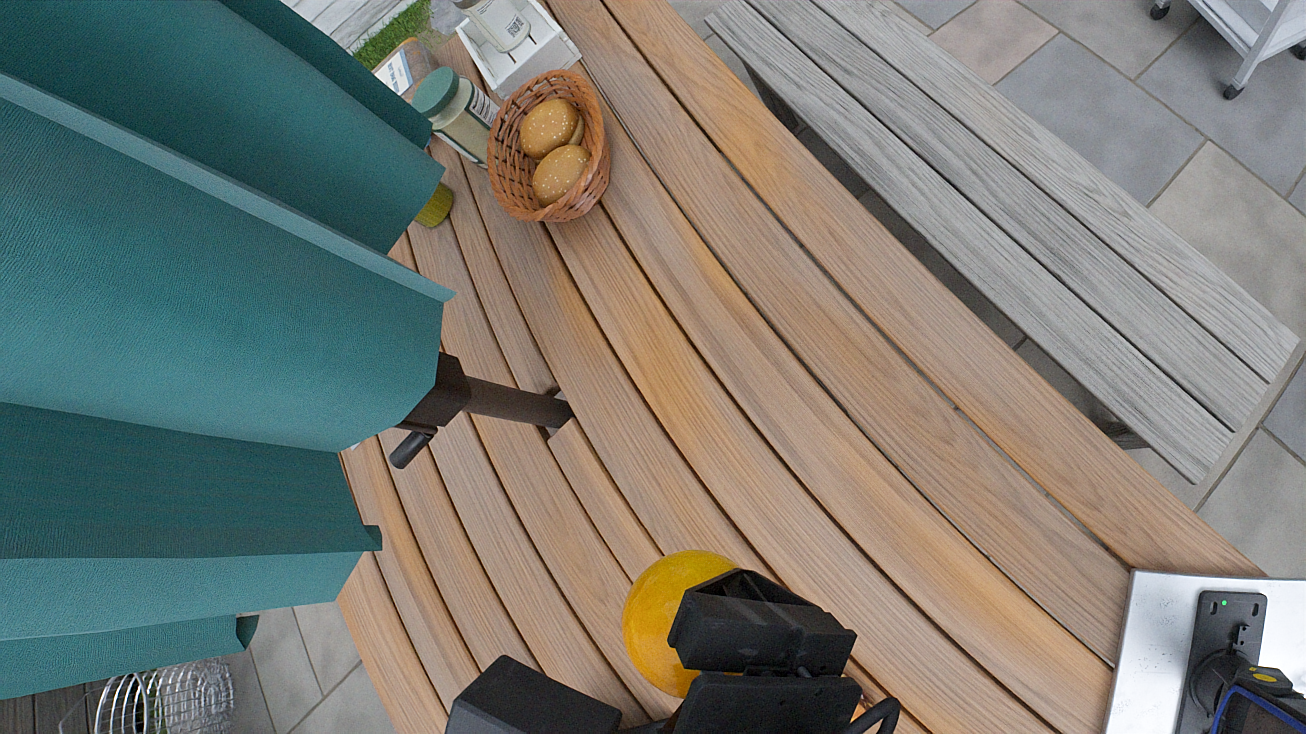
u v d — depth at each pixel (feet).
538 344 1.949
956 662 1.517
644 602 0.713
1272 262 4.748
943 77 3.803
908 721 1.418
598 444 1.787
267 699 2.294
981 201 3.387
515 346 1.935
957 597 1.619
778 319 2.041
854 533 1.707
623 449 1.787
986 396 1.931
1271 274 4.697
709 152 2.367
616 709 0.401
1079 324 3.056
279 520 0.470
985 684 1.483
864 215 2.240
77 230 0.247
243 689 2.268
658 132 2.416
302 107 0.612
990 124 3.634
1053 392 1.939
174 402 0.356
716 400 1.893
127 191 0.308
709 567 0.805
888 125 3.632
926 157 3.519
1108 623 1.576
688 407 1.876
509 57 2.614
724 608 0.571
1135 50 5.807
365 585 1.383
